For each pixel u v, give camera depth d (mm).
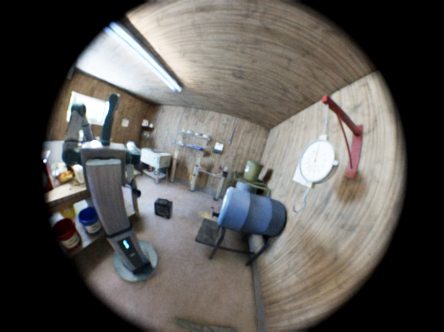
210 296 423
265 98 1102
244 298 426
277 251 671
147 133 2621
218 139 2453
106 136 253
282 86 727
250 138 2370
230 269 803
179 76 965
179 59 615
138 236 761
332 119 458
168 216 1329
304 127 890
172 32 247
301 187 764
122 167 357
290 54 319
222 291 499
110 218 244
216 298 410
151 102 2206
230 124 2355
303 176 363
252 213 785
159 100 2020
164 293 312
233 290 522
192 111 2374
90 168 152
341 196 320
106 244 375
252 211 794
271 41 278
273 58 430
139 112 2170
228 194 887
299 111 1001
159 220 1206
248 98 1268
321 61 219
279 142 1570
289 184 984
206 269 741
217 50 490
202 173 2656
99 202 195
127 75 705
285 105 1047
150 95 1669
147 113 2493
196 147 2322
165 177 2572
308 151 369
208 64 703
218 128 2402
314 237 397
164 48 414
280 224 758
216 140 2463
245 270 807
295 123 1112
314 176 299
